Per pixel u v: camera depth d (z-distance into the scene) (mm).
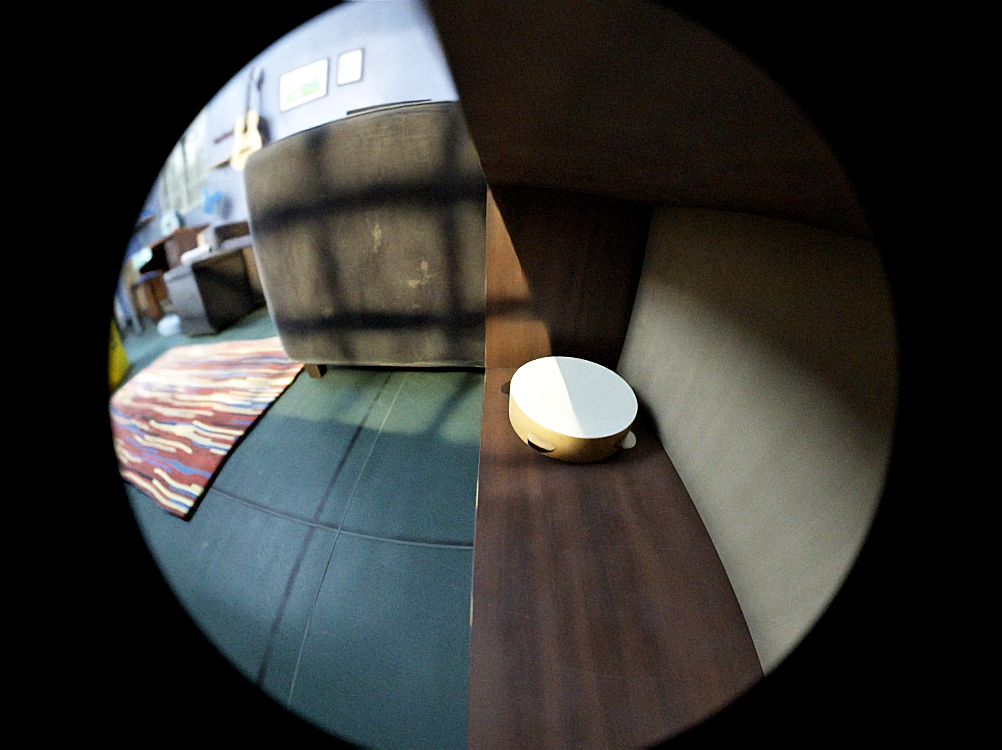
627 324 462
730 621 134
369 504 348
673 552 210
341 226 389
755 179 86
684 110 53
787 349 149
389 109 293
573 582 197
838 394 100
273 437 428
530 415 326
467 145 332
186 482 272
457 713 135
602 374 413
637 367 430
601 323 461
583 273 410
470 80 57
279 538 267
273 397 520
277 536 268
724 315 227
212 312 829
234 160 1076
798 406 137
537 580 200
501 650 146
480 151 152
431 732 113
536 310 446
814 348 122
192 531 214
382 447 447
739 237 190
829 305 105
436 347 535
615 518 253
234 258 919
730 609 144
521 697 112
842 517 78
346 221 385
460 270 450
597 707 100
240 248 942
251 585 195
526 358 499
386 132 307
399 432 483
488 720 96
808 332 127
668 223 311
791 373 145
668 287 331
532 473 307
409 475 403
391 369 670
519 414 341
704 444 255
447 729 119
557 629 161
